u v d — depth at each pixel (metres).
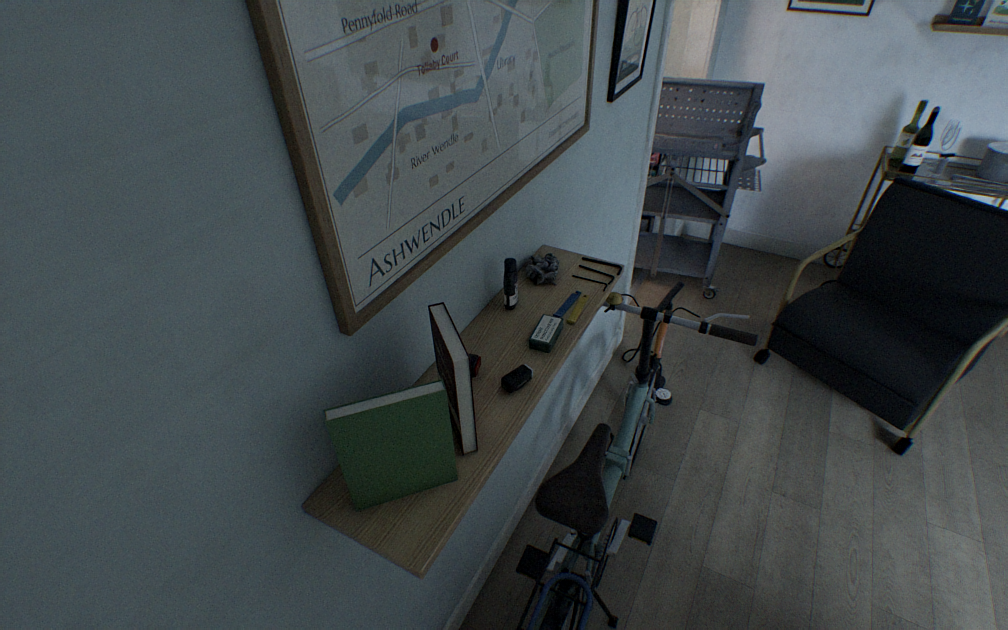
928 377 2.076
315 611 1.001
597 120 1.594
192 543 0.693
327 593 1.021
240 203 0.611
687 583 1.892
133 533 0.612
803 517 2.077
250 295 0.660
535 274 1.314
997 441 2.333
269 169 0.632
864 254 2.523
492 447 0.948
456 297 1.134
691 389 2.615
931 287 2.333
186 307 0.589
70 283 0.481
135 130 0.492
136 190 0.508
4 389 0.460
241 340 0.668
